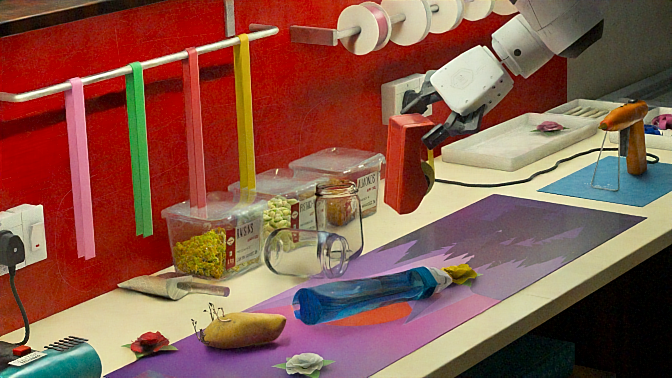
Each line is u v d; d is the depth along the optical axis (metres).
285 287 2.625
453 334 2.398
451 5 3.121
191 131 2.663
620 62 4.050
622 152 3.133
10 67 2.394
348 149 3.119
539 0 2.456
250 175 2.778
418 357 2.315
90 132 2.547
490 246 2.786
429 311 2.488
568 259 2.705
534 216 2.946
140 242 2.676
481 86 2.557
